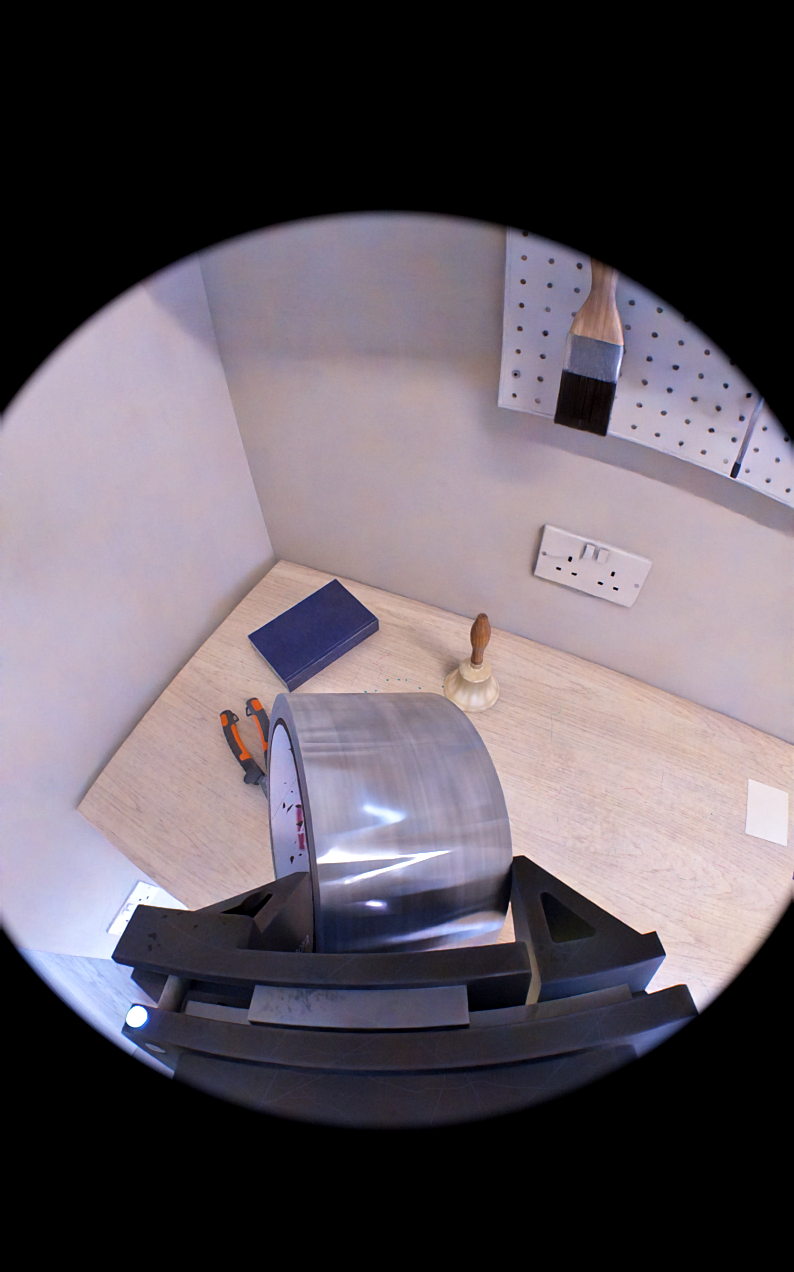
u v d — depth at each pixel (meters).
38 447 0.352
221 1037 0.056
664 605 0.519
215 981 0.070
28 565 0.402
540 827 0.520
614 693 0.627
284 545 0.818
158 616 0.638
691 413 0.307
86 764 0.581
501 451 0.477
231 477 0.664
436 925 0.111
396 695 0.159
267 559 0.843
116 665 0.589
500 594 0.661
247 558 0.787
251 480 0.710
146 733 0.631
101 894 0.667
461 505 0.569
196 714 0.648
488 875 0.117
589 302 0.254
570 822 0.520
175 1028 0.056
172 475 0.554
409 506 0.612
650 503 0.428
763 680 0.502
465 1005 0.062
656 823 0.504
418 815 0.115
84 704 0.551
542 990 0.081
